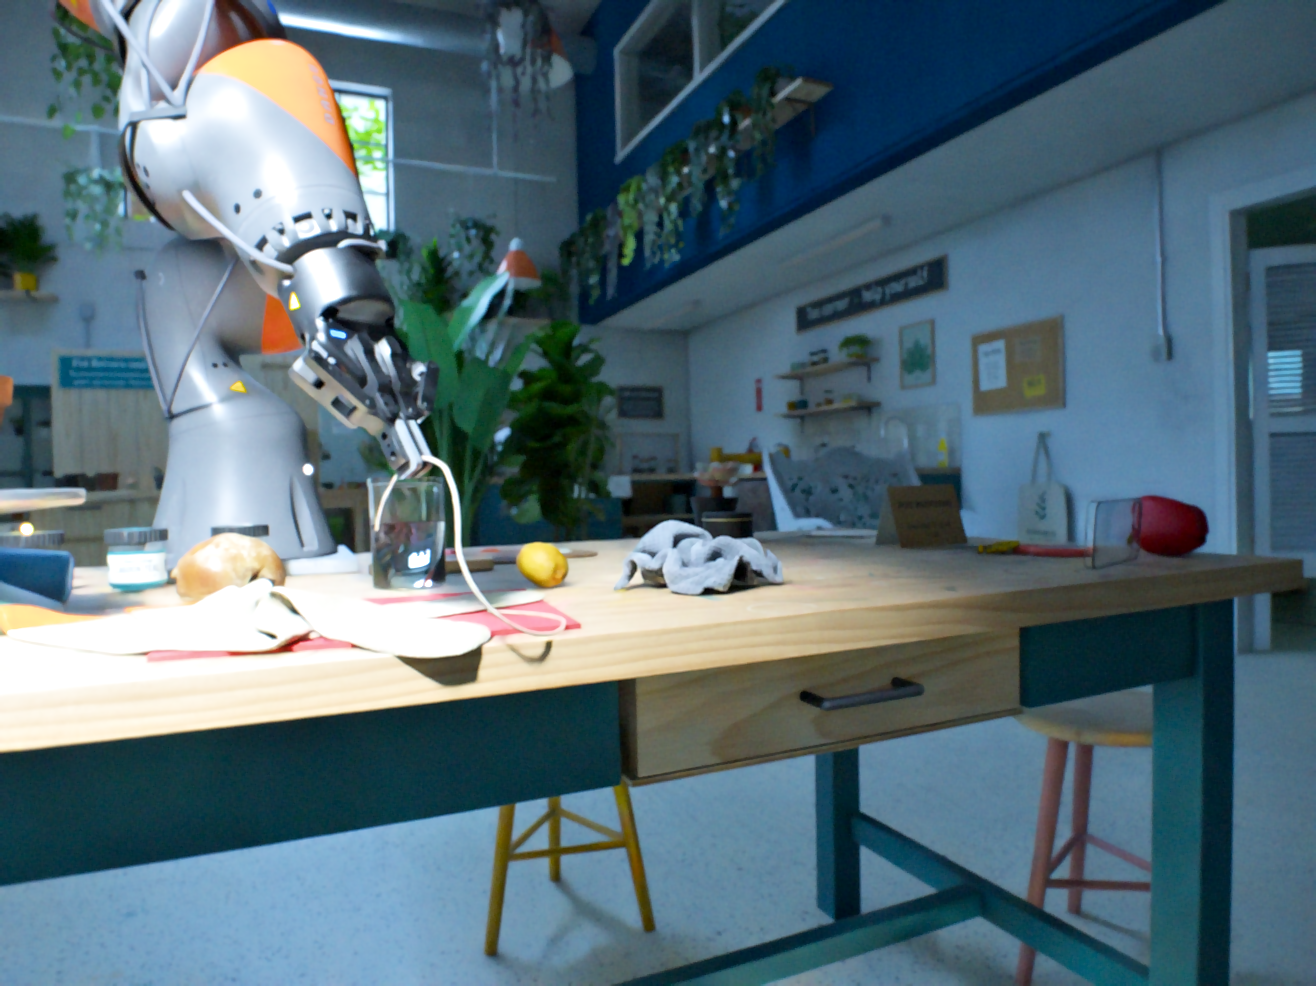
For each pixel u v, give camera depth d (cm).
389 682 54.2
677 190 577.6
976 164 431.7
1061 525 465.3
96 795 52.4
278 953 155.5
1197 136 393.6
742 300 757.2
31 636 61.0
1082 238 455.2
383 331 64.8
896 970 146.5
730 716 71.2
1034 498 481.3
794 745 73.9
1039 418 486.4
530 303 833.5
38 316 665.1
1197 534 99.0
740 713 71.6
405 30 721.9
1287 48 309.9
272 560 84.8
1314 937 149.7
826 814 165.3
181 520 105.4
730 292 723.5
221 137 60.3
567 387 561.0
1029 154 418.3
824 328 677.7
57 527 448.1
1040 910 125.0
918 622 71.9
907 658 78.9
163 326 105.6
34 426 661.4
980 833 202.3
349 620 61.1
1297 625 449.6
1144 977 106.7
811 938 120.6
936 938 156.4
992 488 521.0
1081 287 457.1
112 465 504.4
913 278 577.9
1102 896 169.3
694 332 890.2
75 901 175.1
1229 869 98.3
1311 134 347.6
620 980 145.9
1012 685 84.5
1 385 66.7
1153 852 101.4
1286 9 282.6
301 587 92.3
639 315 815.0
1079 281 458.1
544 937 160.6
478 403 462.3
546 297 832.7
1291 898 164.2
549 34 402.9
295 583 96.3
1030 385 489.0
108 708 47.7
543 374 565.6
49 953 154.6
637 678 67.7
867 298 624.2
